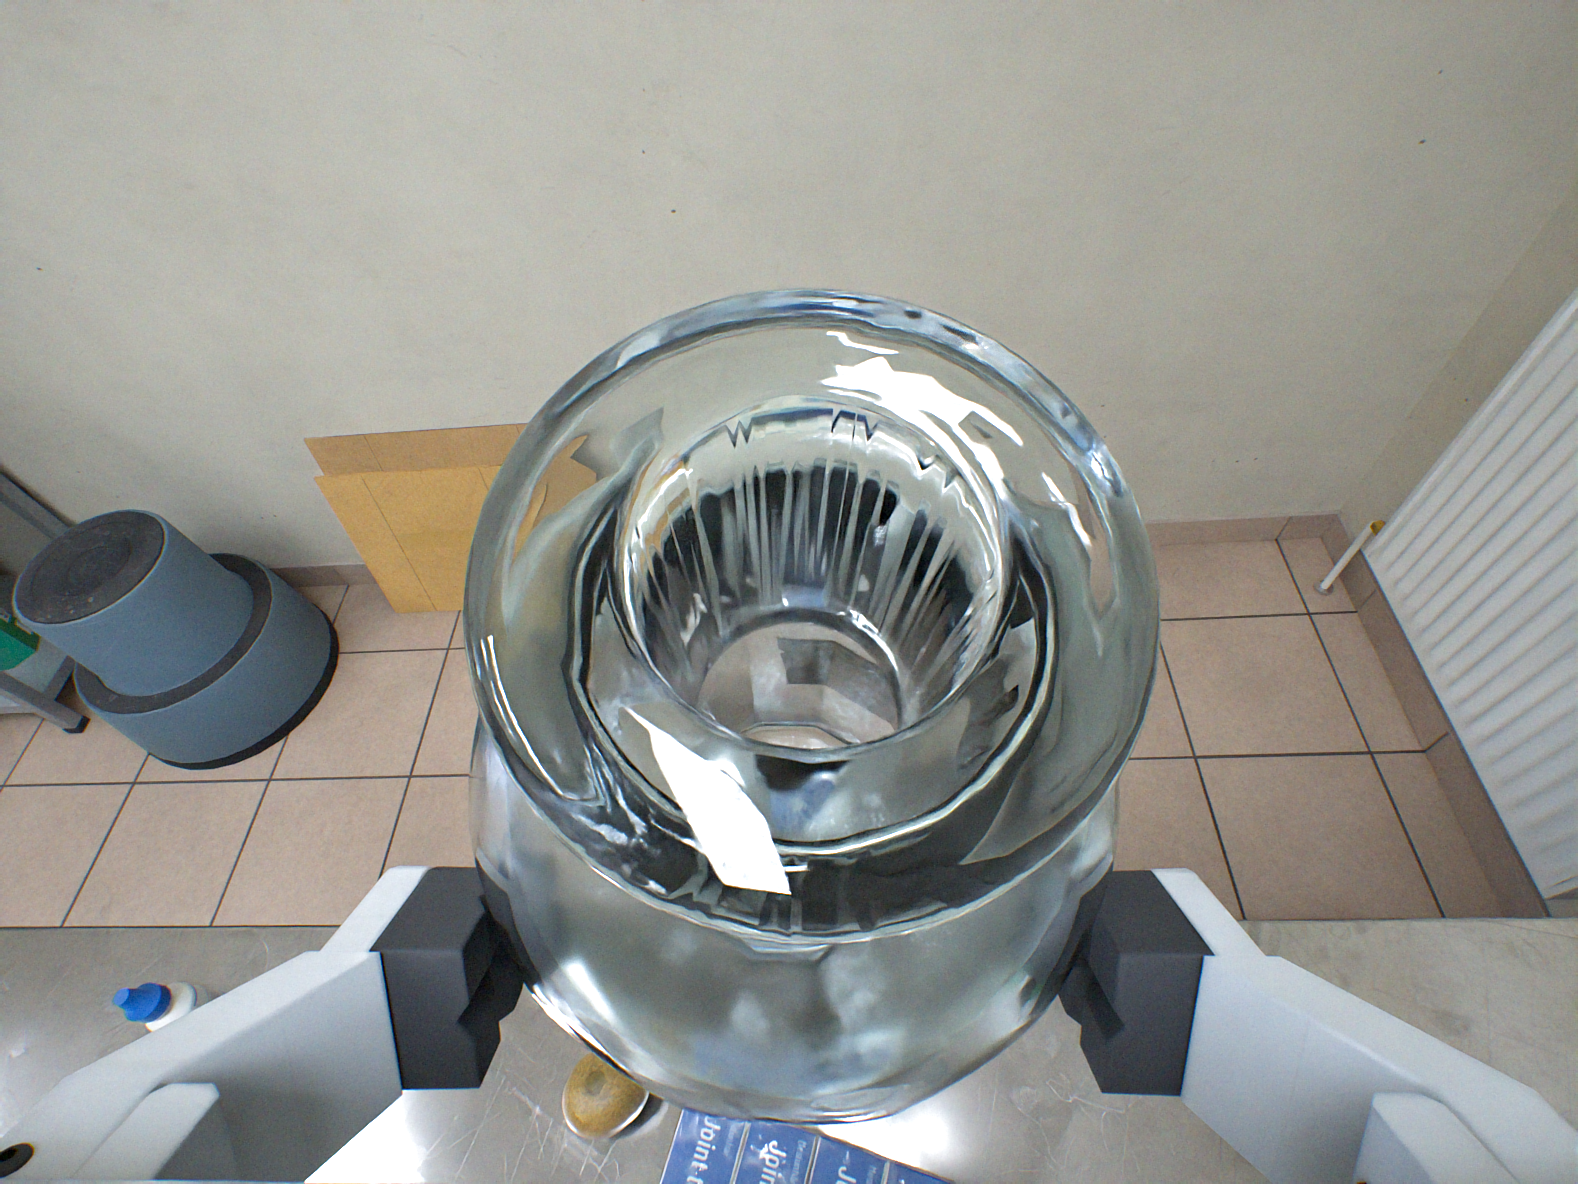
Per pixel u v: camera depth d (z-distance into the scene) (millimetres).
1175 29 944
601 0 930
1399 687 1459
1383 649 1498
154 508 1687
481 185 1110
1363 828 1341
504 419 1464
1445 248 1162
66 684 1804
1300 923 460
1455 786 1332
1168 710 1498
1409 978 438
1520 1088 62
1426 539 1298
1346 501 1605
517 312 1277
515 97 1017
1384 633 1493
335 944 81
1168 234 1151
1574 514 1037
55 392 1431
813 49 967
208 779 1625
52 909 1496
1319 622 1571
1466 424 1200
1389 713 1450
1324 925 457
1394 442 1458
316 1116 76
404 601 1795
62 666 1687
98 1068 65
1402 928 452
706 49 969
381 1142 443
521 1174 428
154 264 1219
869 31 950
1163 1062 83
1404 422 1429
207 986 502
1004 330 1288
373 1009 80
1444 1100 61
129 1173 56
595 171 1091
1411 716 1430
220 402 1443
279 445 1529
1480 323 1251
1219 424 1444
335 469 1553
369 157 1081
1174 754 1448
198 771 1637
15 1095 476
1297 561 1658
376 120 1042
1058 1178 403
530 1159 431
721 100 1015
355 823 1535
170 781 1632
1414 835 1326
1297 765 1413
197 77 1004
